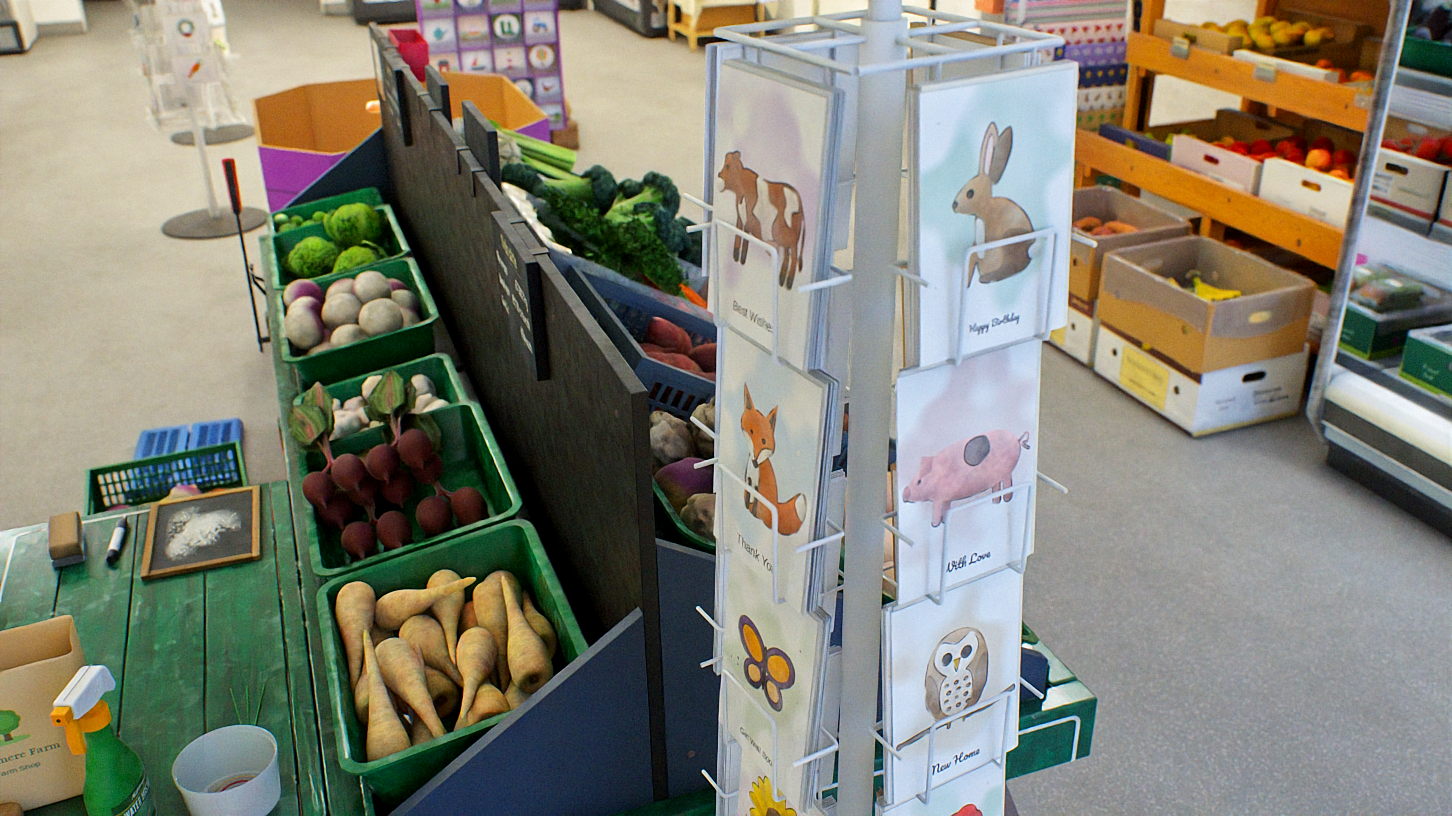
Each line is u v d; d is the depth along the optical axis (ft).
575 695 4.521
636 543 4.390
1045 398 13.421
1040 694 3.387
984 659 3.330
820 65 2.580
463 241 7.314
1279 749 8.543
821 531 2.937
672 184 8.797
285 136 15.508
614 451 4.473
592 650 4.501
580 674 4.490
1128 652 9.516
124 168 22.341
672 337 6.718
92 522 6.836
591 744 4.640
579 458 5.108
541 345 5.367
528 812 4.670
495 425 7.358
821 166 2.557
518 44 20.901
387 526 5.988
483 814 4.599
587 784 4.713
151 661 5.729
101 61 31.340
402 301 8.557
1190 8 17.540
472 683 4.867
